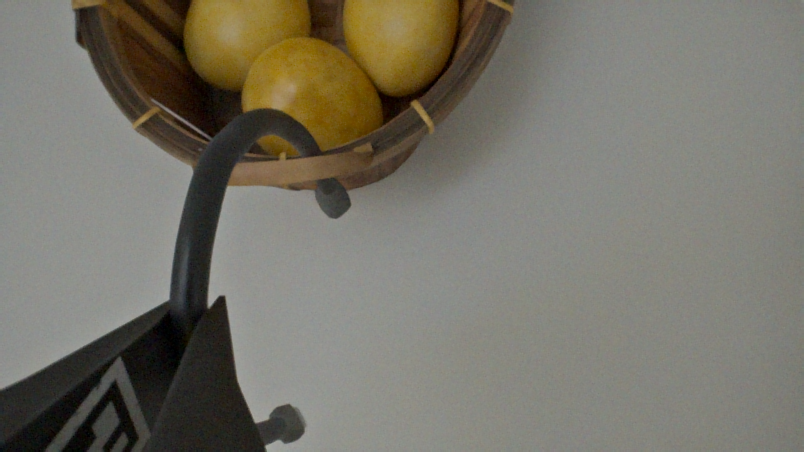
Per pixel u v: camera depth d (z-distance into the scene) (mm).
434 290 328
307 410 318
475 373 317
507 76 352
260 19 305
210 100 355
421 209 338
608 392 311
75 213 351
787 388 305
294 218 342
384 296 329
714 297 317
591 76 349
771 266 319
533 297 323
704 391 308
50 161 359
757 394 306
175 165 353
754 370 308
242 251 339
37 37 378
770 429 302
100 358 95
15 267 346
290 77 281
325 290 332
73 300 339
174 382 88
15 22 382
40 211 352
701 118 339
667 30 352
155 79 299
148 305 336
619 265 324
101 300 338
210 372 91
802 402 304
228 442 73
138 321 110
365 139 243
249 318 331
